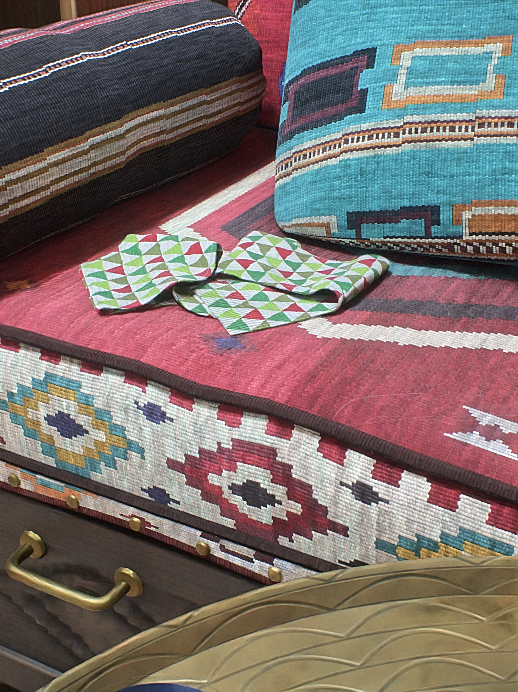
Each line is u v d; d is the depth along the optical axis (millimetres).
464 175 750
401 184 771
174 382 643
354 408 613
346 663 436
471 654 440
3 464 748
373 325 707
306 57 842
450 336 701
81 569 773
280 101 1084
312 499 618
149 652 431
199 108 905
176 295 732
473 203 752
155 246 789
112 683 420
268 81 1084
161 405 654
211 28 939
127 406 665
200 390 635
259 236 812
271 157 1051
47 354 694
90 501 716
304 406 615
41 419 713
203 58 911
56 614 812
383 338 691
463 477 565
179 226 876
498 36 765
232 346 677
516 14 765
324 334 691
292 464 615
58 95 765
